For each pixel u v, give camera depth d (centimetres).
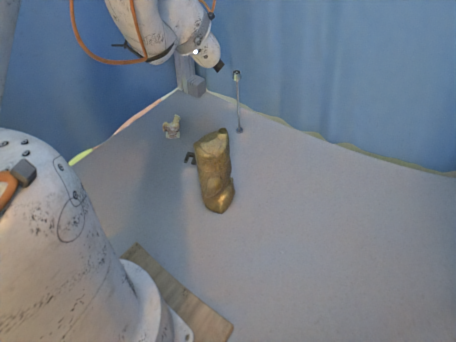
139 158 51.5
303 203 44.4
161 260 32.8
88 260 13.9
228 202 42.7
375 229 38.2
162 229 38.0
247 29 63.1
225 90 72.5
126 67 60.1
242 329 25.0
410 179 46.4
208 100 71.0
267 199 45.3
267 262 34.5
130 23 31.4
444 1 40.7
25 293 11.0
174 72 73.9
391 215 40.1
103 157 49.8
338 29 51.0
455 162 45.1
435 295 26.8
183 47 43.4
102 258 15.5
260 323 25.8
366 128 53.6
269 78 63.4
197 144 40.5
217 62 48.1
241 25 64.0
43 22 40.0
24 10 36.2
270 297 29.3
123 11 30.0
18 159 12.0
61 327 12.9
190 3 41.8
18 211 10.7
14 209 10.7
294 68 58.6
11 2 19.2
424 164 48.3
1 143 12.7
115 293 16.3
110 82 56.1
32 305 11.4
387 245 34.9
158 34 34.8
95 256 14.7
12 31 20.0
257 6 60.1
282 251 36.3
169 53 39.1
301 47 56.2
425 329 24.3
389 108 50.1
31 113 37.6
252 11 60.9
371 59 50.0
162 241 35.9
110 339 16.0
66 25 44.2
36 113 38.7
